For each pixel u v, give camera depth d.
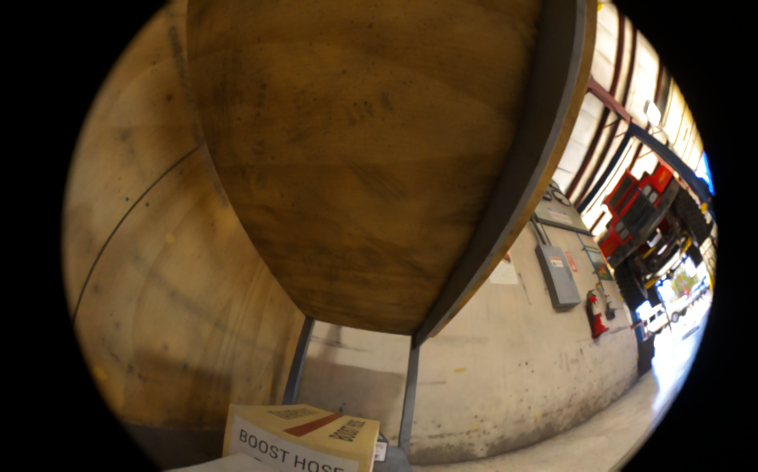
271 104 0.228
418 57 0.174
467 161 0.276
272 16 0.114
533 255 1.752
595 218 4.510
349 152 0.290
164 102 0.146
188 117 0.229
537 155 0.177
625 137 1.780
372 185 0.333
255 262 0.619
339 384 0.988
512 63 0.150
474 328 1.269
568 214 2.357
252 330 0.591
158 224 0.223
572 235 2.030
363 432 0.280
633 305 1.188
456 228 0.381
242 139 0.273
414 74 0.192
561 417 0.676
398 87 0.209
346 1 0.113
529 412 0.786
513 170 0.237
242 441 0.139
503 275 1.579
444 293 0.546
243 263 0.551
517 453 0.544
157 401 0.115
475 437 0.735
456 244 0.414
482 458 0.613
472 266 0.370
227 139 0.270
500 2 0.085
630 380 0.583
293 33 0.144
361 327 0.933
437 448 0.709
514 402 0.865
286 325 0.868
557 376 0.927
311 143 0.282
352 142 0.277
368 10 0.125
